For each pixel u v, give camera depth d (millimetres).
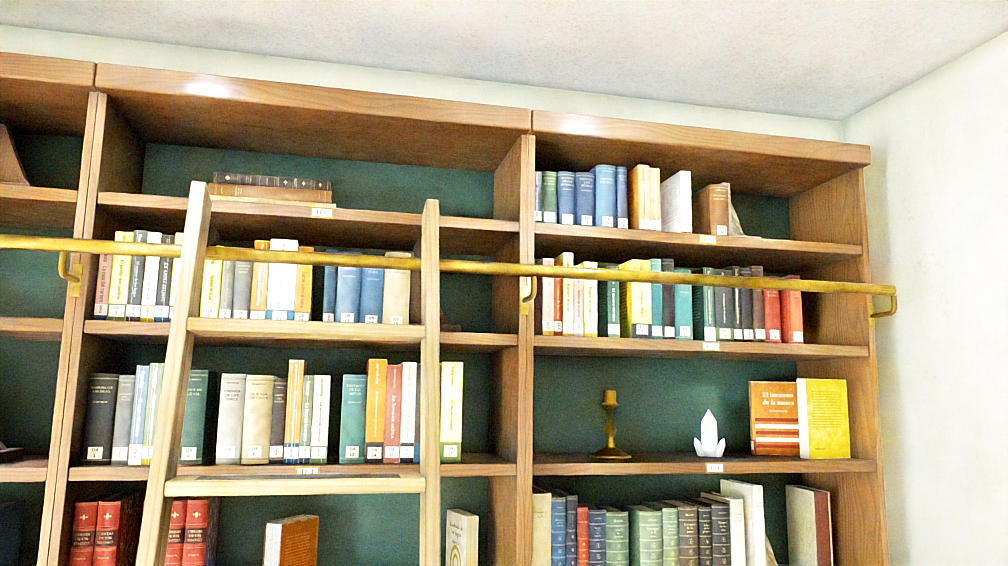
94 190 1319
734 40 1620
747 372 1879
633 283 1580
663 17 1527
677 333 1591
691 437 1816
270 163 1675
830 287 1552
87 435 1293
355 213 1428
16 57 1294
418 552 1622
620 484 1755
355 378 1412
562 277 1420
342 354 1648
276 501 1569
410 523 1627
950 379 1665
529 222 1506
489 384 1717
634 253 1707
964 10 1484
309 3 1491
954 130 1689
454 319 1720
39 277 1527
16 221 1469
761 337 1632
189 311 1135
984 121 1610
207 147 1639
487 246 1650
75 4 1507
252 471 1314
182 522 1309
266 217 1408
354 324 1176
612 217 1593
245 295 1387
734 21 1539
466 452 1680
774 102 1953
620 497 1750
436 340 1203
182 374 1107
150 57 1659
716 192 1665
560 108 1881
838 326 1761
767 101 1947
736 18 1527
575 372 1771
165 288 1356
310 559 1486
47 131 1551
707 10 1497
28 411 1485
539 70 1781
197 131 1539
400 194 1735
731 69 1762
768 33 1587
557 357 1766
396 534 1617
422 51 1691
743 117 2007
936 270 1720
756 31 1579
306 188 1470
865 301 1674
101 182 1340
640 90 1889
